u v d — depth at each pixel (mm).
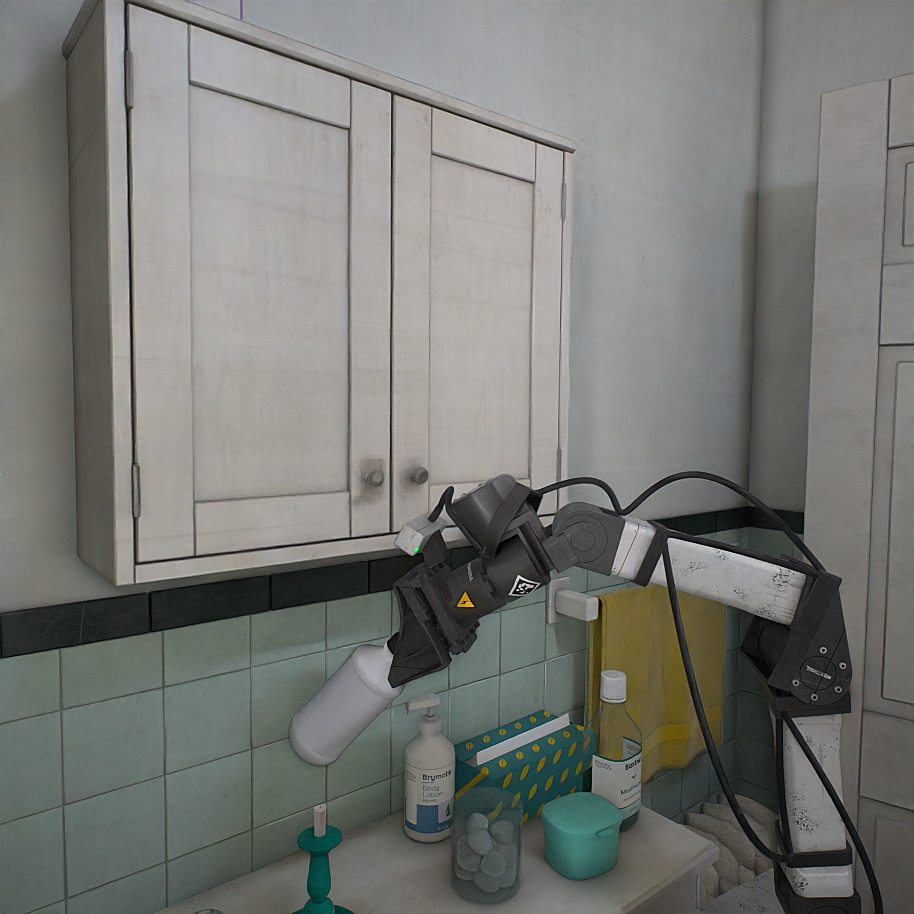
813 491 1345
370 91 819
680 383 1518
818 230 1321
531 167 983
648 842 1001
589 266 1320
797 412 1619
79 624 805
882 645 1296
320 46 961
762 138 1663
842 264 1300
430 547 754
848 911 701
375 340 841
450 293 914
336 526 821
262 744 955
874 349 1276
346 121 802
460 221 918
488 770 1028
